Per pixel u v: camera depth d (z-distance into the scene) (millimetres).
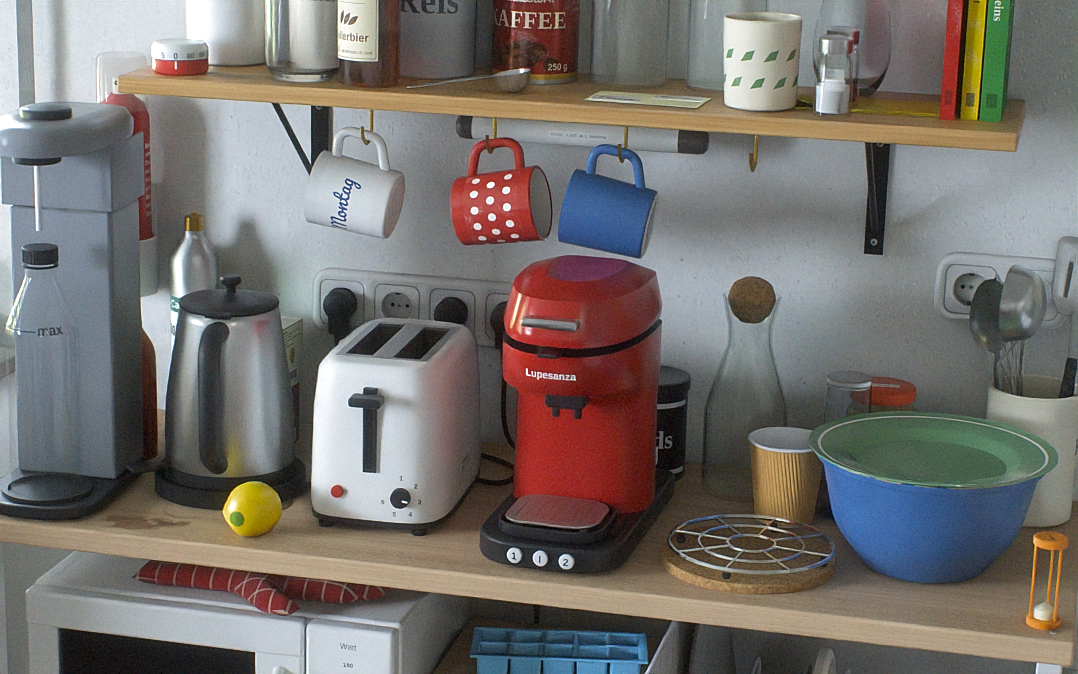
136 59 2812
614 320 2336
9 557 3031
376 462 2457
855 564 2423
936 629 2257
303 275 2828
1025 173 2581
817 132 2386
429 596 2596
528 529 2373
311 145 2778
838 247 2654
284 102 2523
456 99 2473
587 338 2318
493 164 2732
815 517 2566
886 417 2503
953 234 2618
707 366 2729
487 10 2688
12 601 3047
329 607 2536
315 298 2816
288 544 2438
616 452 2449
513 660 2561
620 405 2433
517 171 2517
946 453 2430
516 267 2757
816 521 2553
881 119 2399
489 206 2508
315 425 2478
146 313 2894
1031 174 2580
